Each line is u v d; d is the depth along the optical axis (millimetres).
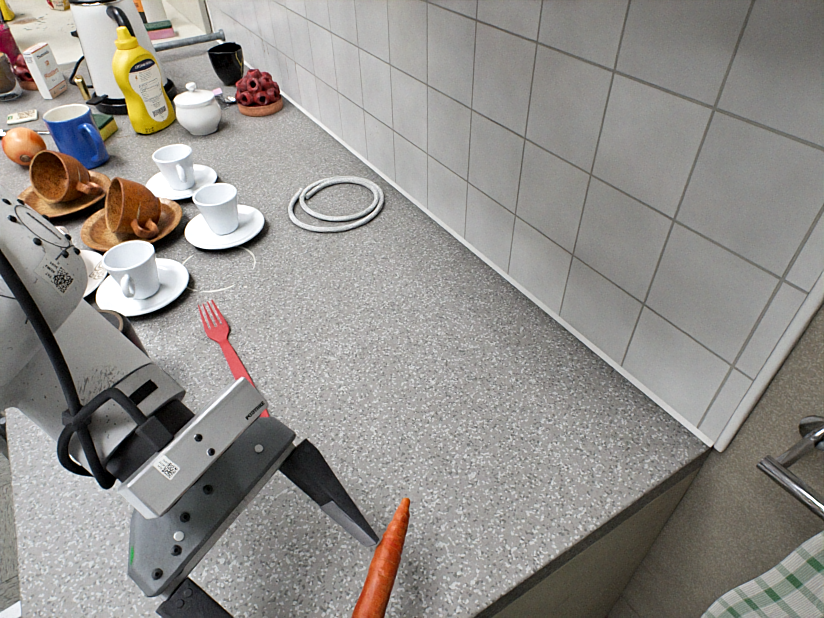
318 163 1008
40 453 563
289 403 600
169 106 1145
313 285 749
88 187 880
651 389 588
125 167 1021
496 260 754
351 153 1033
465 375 622
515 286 731
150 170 1009
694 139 437
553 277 660
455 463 539
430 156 800
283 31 1112
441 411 586
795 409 461
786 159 384
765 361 458
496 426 569
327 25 928
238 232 833
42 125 1176
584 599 672
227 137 1102
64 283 275
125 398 303
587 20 481
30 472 547
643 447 545
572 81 521
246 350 662
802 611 431
